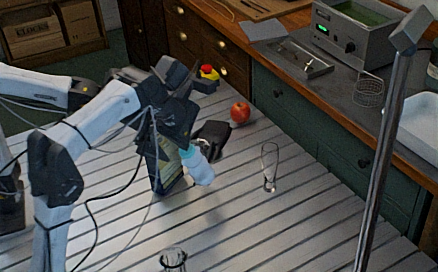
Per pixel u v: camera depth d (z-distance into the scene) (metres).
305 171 1.447
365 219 0.953
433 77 1.412
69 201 0.906
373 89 1.454
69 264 1.230
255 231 1.278
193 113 1.114
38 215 0.929
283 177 1.446
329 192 1.375
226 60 1.995
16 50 3.361
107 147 1.587
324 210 1.334
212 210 1.358
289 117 1.692
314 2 1.602
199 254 1.231
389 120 0.792
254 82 1.840
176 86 1.047
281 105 1.713
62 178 0.871
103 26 3.546
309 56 1.624
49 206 0.894
